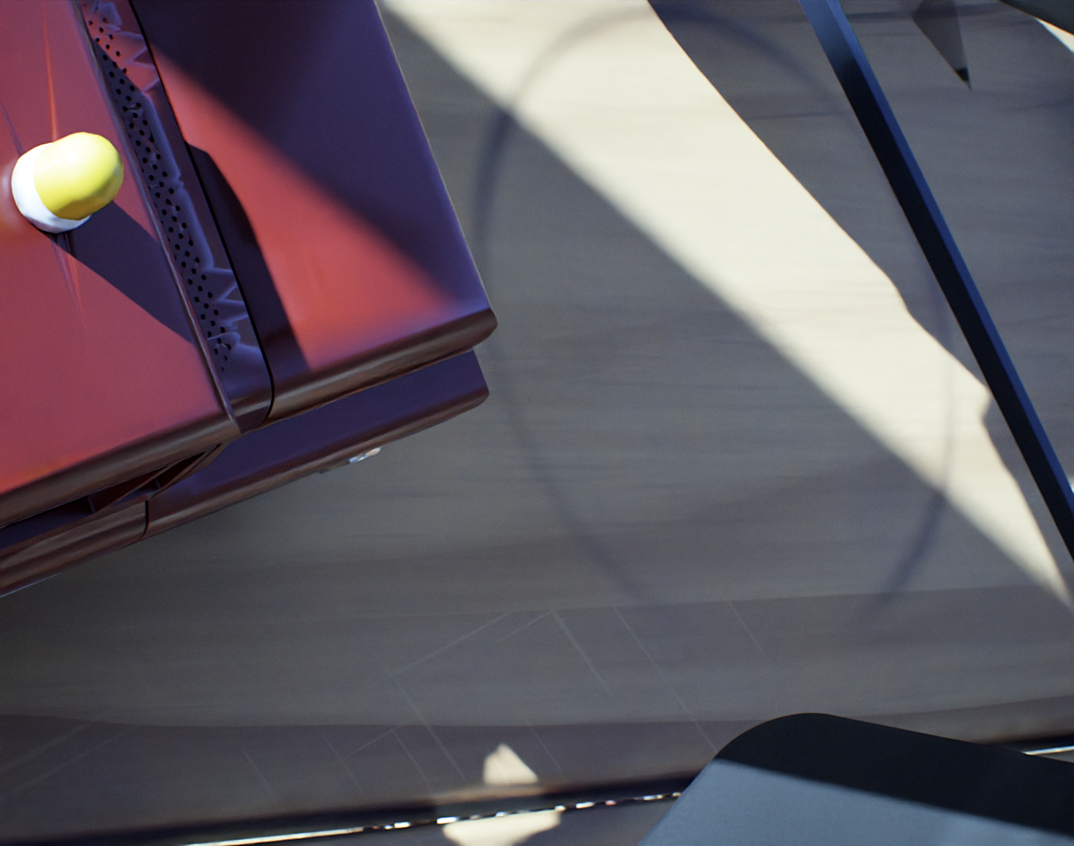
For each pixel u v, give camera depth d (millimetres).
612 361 277
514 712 259
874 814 162
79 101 184
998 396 262
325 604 248
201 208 205
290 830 263
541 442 269
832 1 255
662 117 290
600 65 286
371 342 213
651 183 287
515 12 280
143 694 234
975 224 319
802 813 164
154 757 233
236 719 239
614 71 287
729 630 279
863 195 308
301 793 242
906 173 257
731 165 295
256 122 210
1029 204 327
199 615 239
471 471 262
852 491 296
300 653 245
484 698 257
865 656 291
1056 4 95
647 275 283
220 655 240
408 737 251
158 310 184
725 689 277
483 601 260
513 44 278
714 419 285
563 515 269
